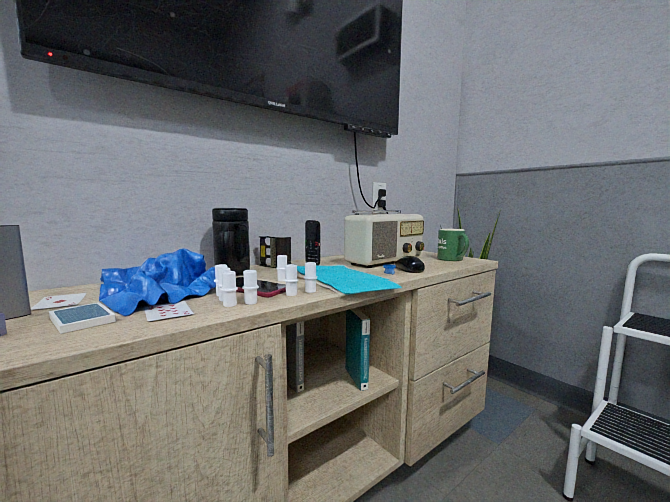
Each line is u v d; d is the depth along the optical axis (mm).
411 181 1319
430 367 843
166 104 743
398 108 1113
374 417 902
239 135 857
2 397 337
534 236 1272
